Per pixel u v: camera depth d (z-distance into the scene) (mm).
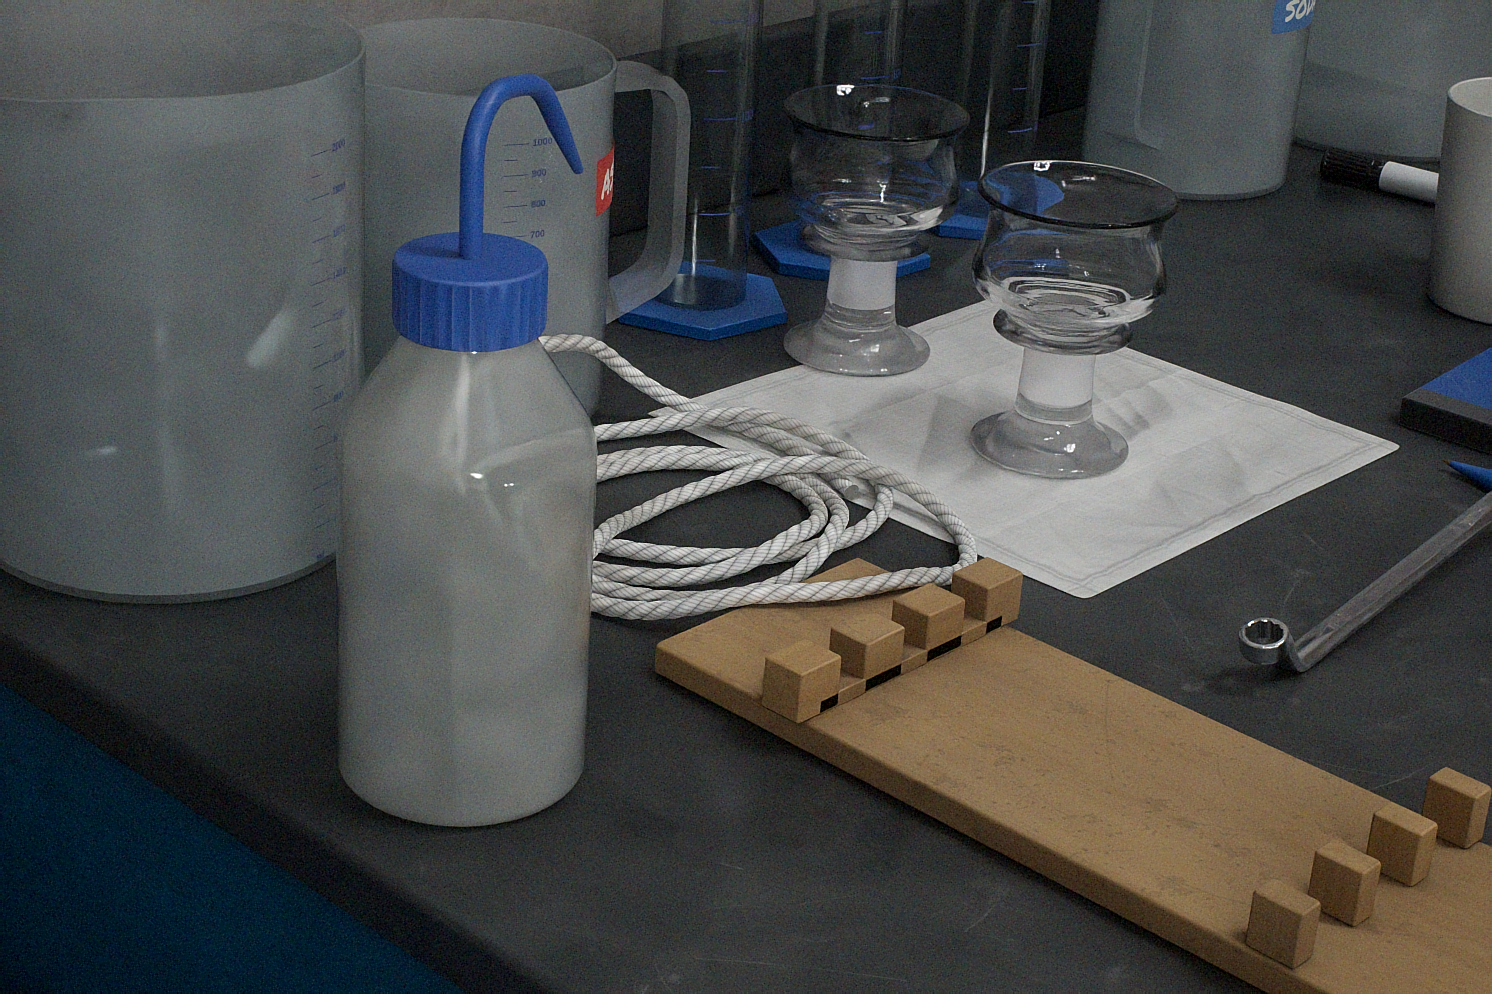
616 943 728
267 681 847
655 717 841
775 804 798
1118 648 902
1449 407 1084
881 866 771
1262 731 857
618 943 728
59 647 859
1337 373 1145
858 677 836
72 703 846
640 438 1038
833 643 840
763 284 1184
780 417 1034
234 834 800
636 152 1238
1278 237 1305
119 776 885
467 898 743
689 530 966
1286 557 975
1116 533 983
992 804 782
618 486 996
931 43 1371
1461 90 1222
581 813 787
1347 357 1163
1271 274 1255
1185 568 962
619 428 1031
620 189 1238
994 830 777
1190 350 1159
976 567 884
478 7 1202
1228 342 1171
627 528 953
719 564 924
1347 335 1187
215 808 803
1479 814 773
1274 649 868
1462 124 1187
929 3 1360
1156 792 794
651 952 725
